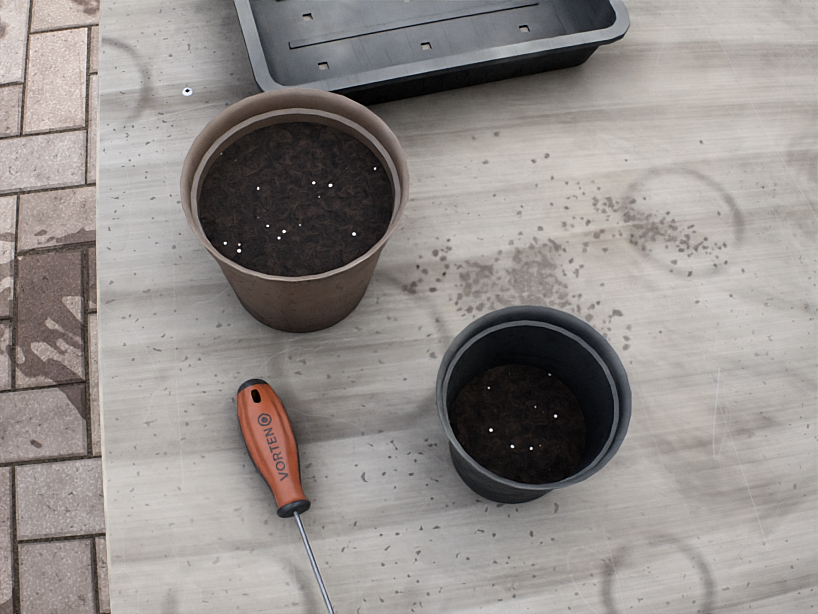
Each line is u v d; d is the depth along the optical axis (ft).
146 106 2.097
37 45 5.425
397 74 1.963
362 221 1.703
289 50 2.173
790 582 1.729
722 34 2.285
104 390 1.817
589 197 2.059
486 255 1.985
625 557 1.737
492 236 2.005
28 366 4.592
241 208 1.701
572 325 1.644
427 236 1.996
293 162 1.747
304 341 1.883
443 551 1.726
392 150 1.708
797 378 1.908
